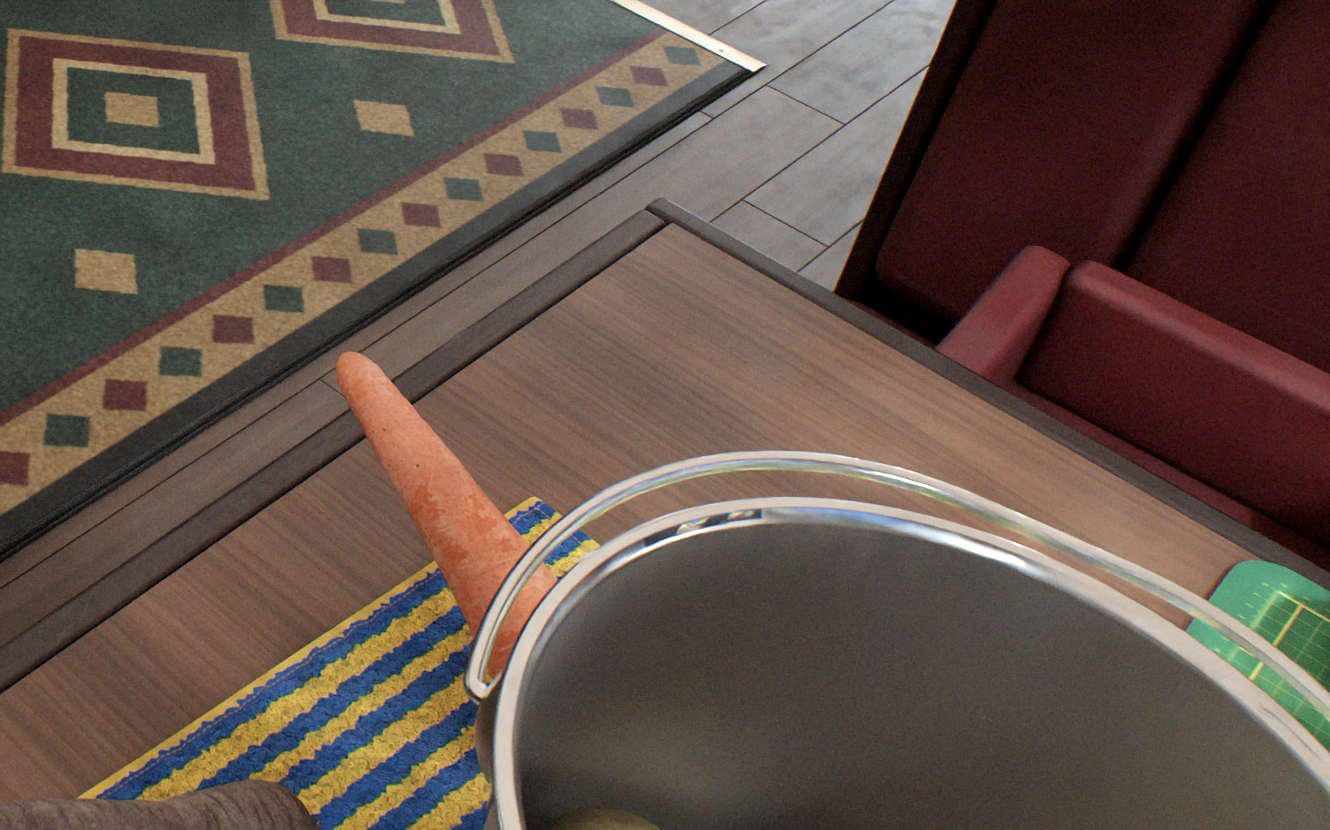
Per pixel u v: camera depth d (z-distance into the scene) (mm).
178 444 1931
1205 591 843
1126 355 1201
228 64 2526
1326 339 1233
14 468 1885
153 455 1913
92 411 1960
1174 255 1288
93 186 2281
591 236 2276
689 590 552
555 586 511
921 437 914
